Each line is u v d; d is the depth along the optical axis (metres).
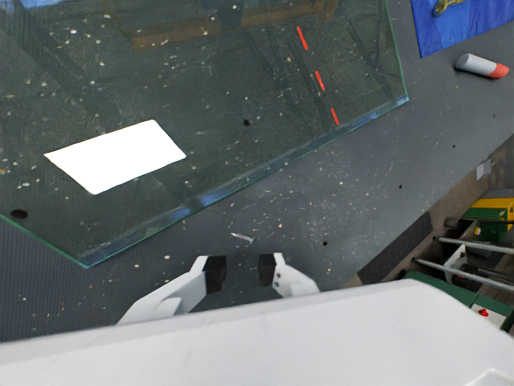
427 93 0.196
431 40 0.182
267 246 0.142
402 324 0.051
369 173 0.179
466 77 0.225
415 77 0.183
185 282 0.063
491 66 0.222
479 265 1.859
